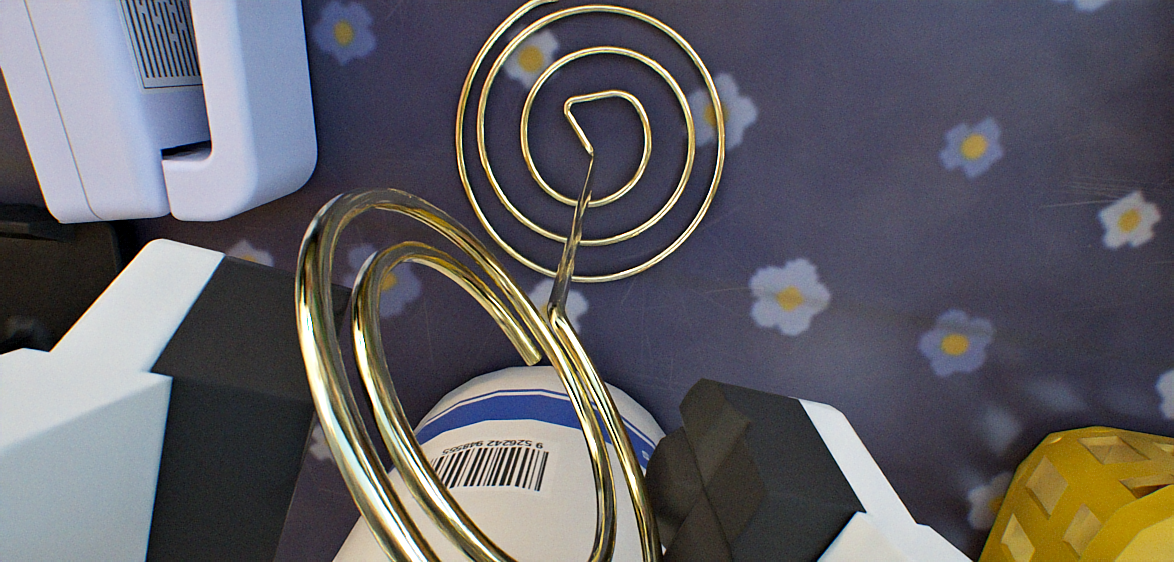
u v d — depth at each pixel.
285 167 0.159
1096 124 0.163
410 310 0.189
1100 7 0.155
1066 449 0.181
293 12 0.160
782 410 0.066
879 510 0.058
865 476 0.061
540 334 0.076
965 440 0.192
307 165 0.171
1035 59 0.160
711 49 0.163
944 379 0.186
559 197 0.174
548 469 0.142
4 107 0.178
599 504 0.068
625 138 0.171
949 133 0.166
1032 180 0.168
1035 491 0.191
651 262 0.178
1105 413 0.186
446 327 0.190
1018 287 0.177
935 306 0.180
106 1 0.138
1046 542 0.171
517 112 0.171
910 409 0.190
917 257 0.176
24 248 0.180
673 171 0.173
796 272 0.179
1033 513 0.180
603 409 0.075
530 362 0.077
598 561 0.059
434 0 0.163
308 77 0.168
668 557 0.066
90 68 0.140
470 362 0.193
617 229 0.178
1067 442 0.183
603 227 0.179
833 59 0.162
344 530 0.214
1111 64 0.159
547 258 0.182
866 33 0.160
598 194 0.176
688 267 0.181
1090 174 0.167
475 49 0.166
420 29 0.166
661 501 0.070
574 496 0.136
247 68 0.142
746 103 0.167
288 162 0.160
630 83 0.167
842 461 0.062
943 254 0.175
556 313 0.076
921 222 0.173
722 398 0.064
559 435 0.155
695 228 0.175
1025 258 0.174
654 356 0.189
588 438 0.074
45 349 0.188
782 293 0.181
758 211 0.175
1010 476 0.194
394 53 0.168
